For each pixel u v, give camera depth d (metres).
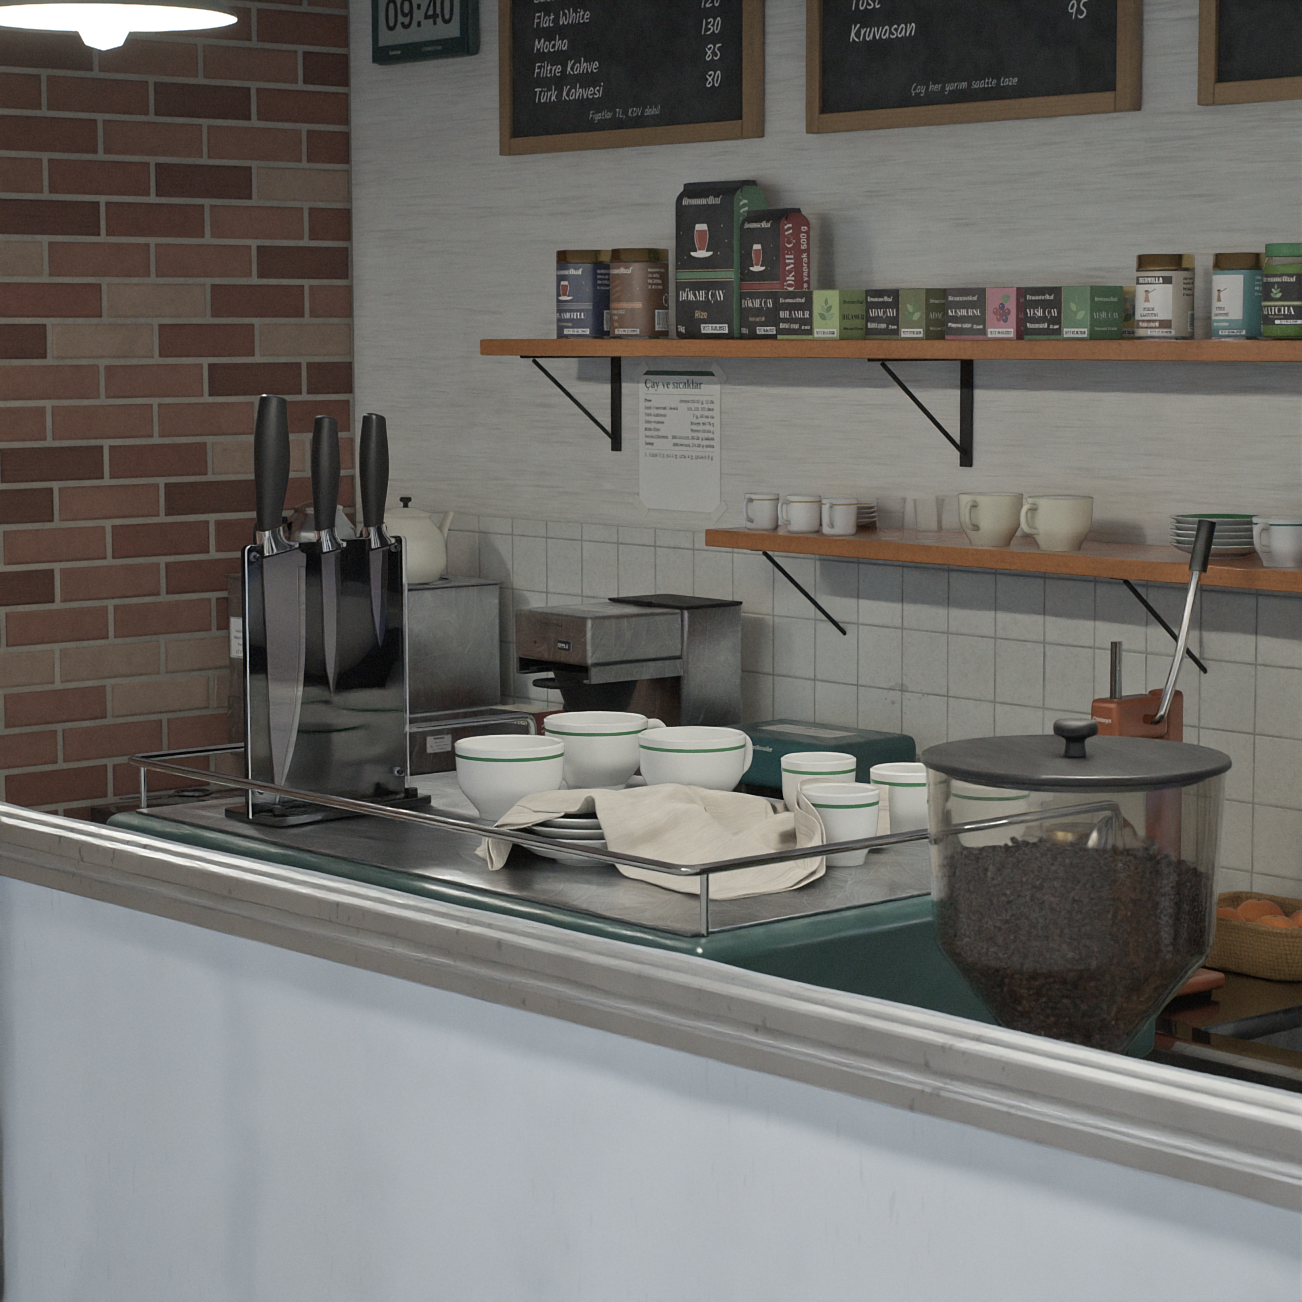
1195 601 3.946
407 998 1.907
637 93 5.207
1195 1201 1.446
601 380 5.360
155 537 5.651
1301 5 4.155
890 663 4.856
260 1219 2.055
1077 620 4.551
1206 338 4.341
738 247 4.881
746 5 4.973
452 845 2.327
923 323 4.476
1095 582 4.519
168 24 3.065
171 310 5.635
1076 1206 1.501
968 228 4.673
